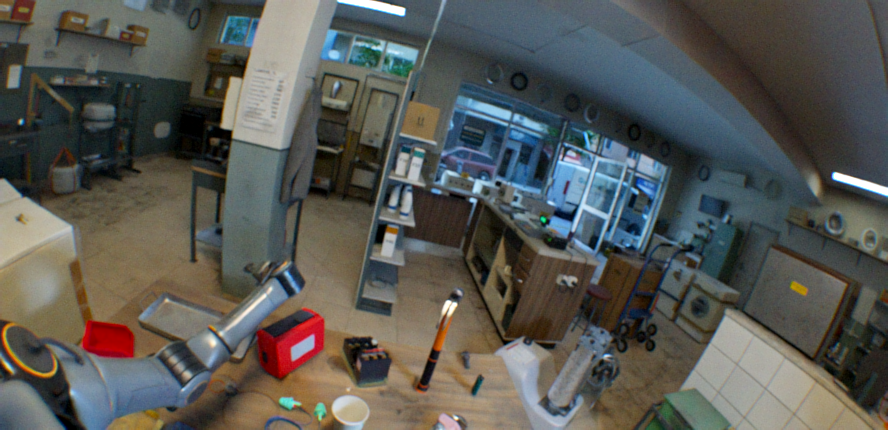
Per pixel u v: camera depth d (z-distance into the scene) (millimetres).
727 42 1805
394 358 893
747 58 1803
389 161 2207
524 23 3475
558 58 4317
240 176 1728
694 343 3114
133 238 2022
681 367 2507
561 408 1682
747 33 1500
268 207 1801
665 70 2291
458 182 5357
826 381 461
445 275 3636
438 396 779
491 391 845
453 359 963
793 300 893
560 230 8454
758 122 2089
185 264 2096
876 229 1446
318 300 2405
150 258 1919
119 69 2731
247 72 1579
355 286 2815
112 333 457
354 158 5664
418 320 2575
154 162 4067
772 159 2697
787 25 1056
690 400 1113
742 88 1957
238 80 1616
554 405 1573
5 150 801
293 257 2743
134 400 194
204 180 2044
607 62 3706
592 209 6324
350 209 5065
